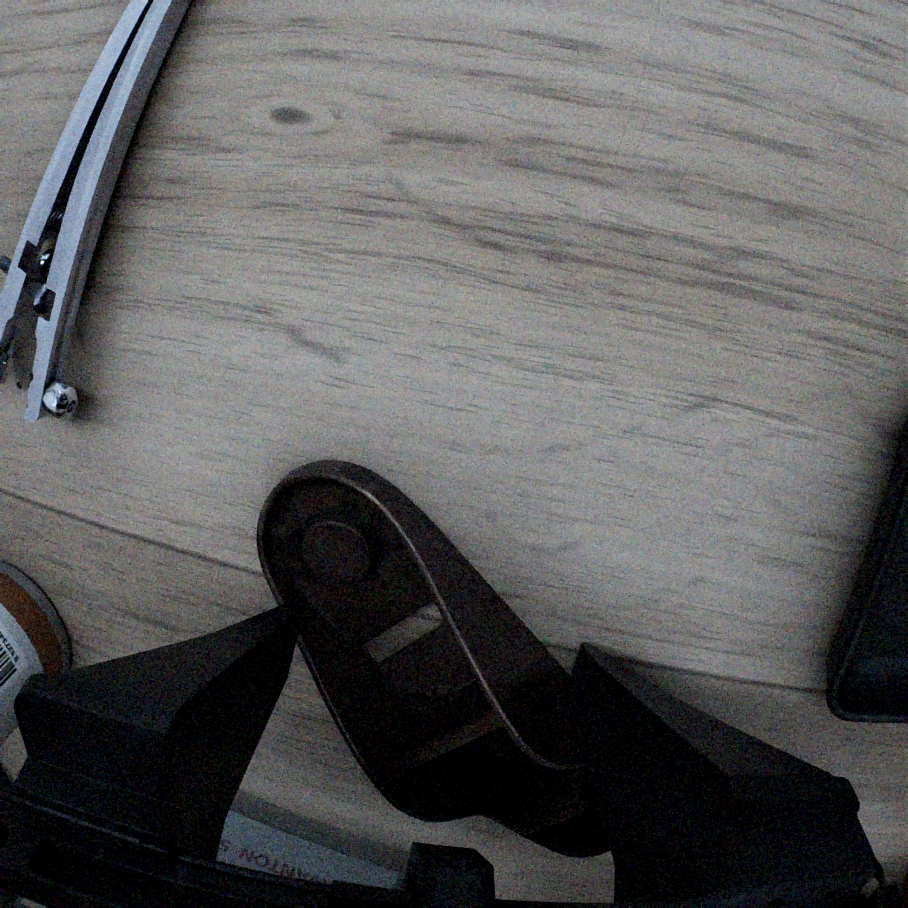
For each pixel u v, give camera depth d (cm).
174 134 15.6
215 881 9.8
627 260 15.1
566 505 17.4
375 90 14.6
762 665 18.1
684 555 17.4
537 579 18.3
